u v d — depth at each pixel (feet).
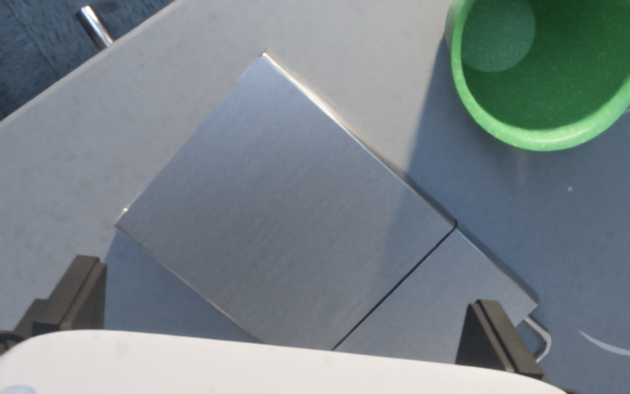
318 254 1.420
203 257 1.415
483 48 1.379
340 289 1.442
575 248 1.524
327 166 1.372
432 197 1.424
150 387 0.381
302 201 1.389
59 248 1.488
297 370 0.414
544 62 1.318
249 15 1.370
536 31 1.369
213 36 1.379
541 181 1.480
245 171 1.370
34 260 1.493
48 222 1.471
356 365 0.429
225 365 0.410
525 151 1.461
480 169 1.469
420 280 1.443
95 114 1.413
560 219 1.504
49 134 1.421
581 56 1.218
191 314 1.538
